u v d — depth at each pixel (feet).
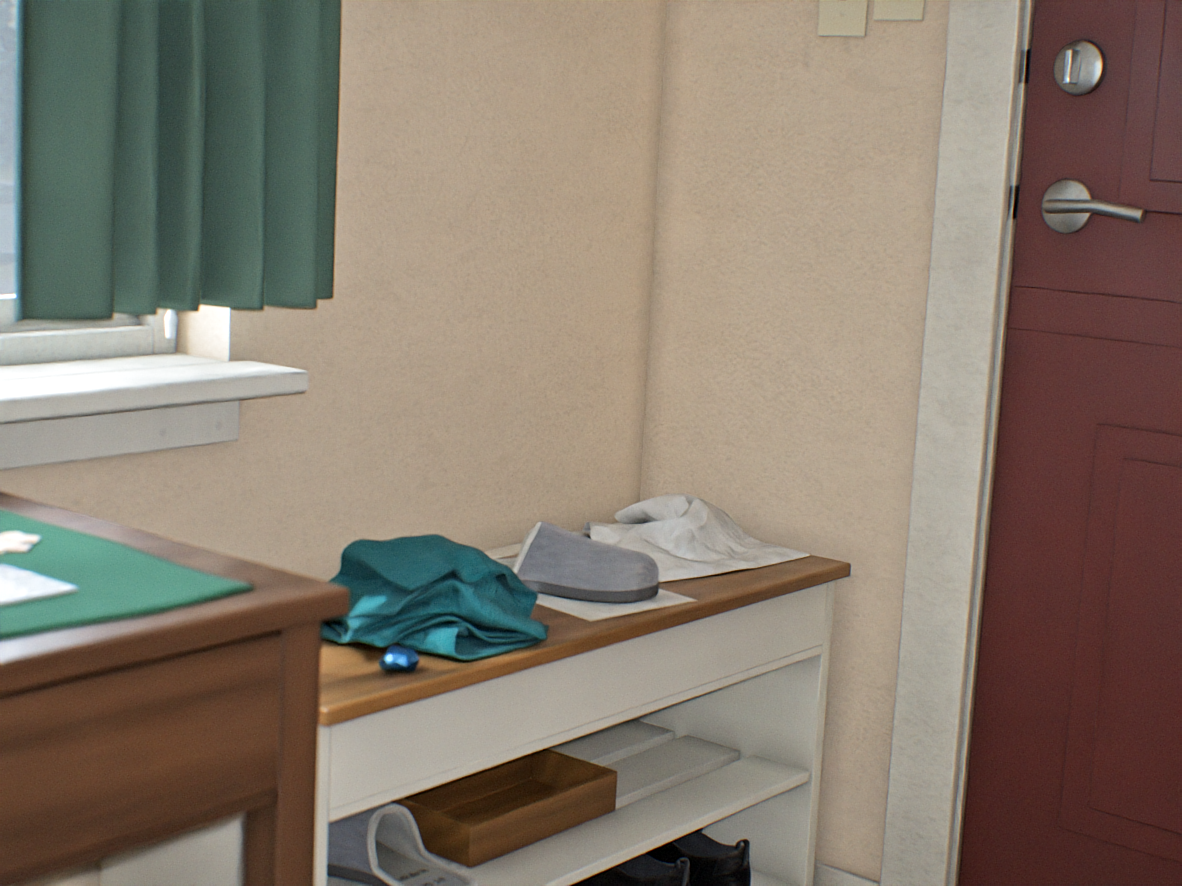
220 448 6.606
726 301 8.185
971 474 7.437
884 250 7.658
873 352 7.737
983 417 7.382
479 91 7.379
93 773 4.075
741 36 8.003
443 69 7.205
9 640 3.963
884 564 7.801
